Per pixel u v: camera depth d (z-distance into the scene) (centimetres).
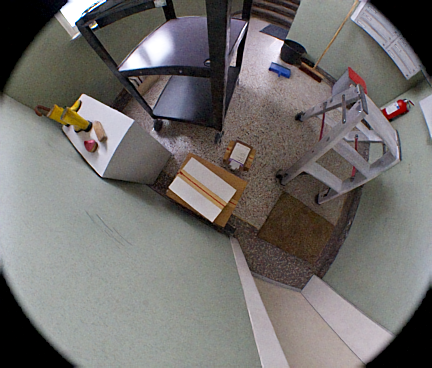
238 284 38.9
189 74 44.3
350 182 67.1
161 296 19.7
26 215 7.4
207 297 26.3
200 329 15.6
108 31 40.6
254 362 9.2
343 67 83.7
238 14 132.4
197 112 89.4
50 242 10.2
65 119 32.9
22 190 8.4
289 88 113.1
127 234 32.0
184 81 92.3
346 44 53.1
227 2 13.2
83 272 12.3
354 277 57.5
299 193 104.1
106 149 49.9
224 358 9.8
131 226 37.0
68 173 31.0
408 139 39.3
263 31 123.7
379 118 31.7
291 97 112.0
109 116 51.5
